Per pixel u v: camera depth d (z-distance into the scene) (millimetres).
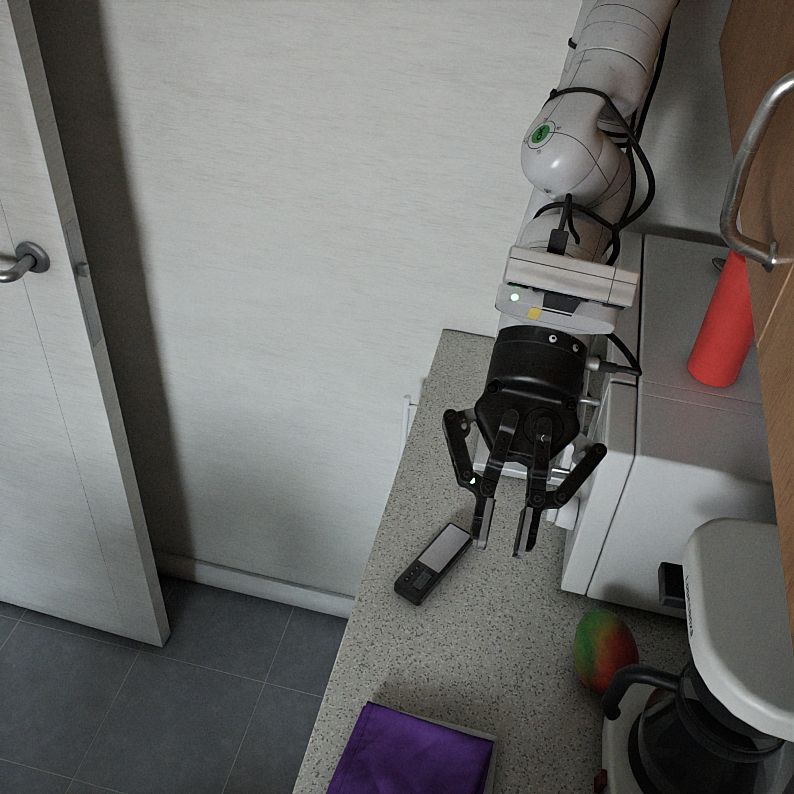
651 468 861
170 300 1519
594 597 1018
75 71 1264
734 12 946
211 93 1236
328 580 1976
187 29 1181
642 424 890
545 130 707
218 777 1748
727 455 864
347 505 1780
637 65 725
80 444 1523
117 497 1601
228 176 1322
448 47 1114
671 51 1054
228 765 1767
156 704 1855
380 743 877
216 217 1378
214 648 1961
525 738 903
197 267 1455
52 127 1130
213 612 2031
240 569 2031
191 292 1495
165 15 1175
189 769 1756
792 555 434
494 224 1269
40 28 1232
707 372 932
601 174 714
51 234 1213
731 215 567
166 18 1178
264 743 1805
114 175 1370
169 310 1535
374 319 1439
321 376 1555
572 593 1041
